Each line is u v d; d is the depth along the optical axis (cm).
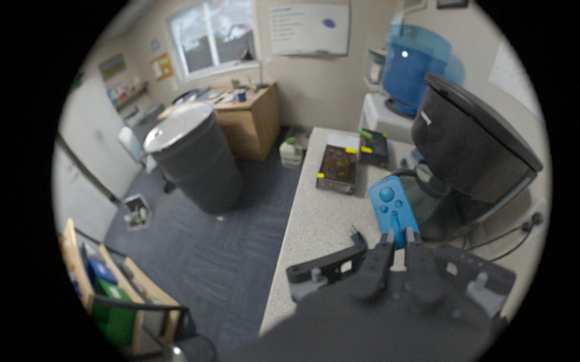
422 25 42.4
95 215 84.9
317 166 46.5
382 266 6.2
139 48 93.9
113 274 45.2
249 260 110.6
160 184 160.0
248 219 133.1
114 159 117.6
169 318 63.0
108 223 107.9
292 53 121.2
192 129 75.6
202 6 76.5
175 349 35.2
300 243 32.7
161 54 113.8
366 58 104.7
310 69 138.3
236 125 133.4
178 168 84.0
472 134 10.1
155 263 97.4
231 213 136.6
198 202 117.8
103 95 69.7
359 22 86.4
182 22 85.3
